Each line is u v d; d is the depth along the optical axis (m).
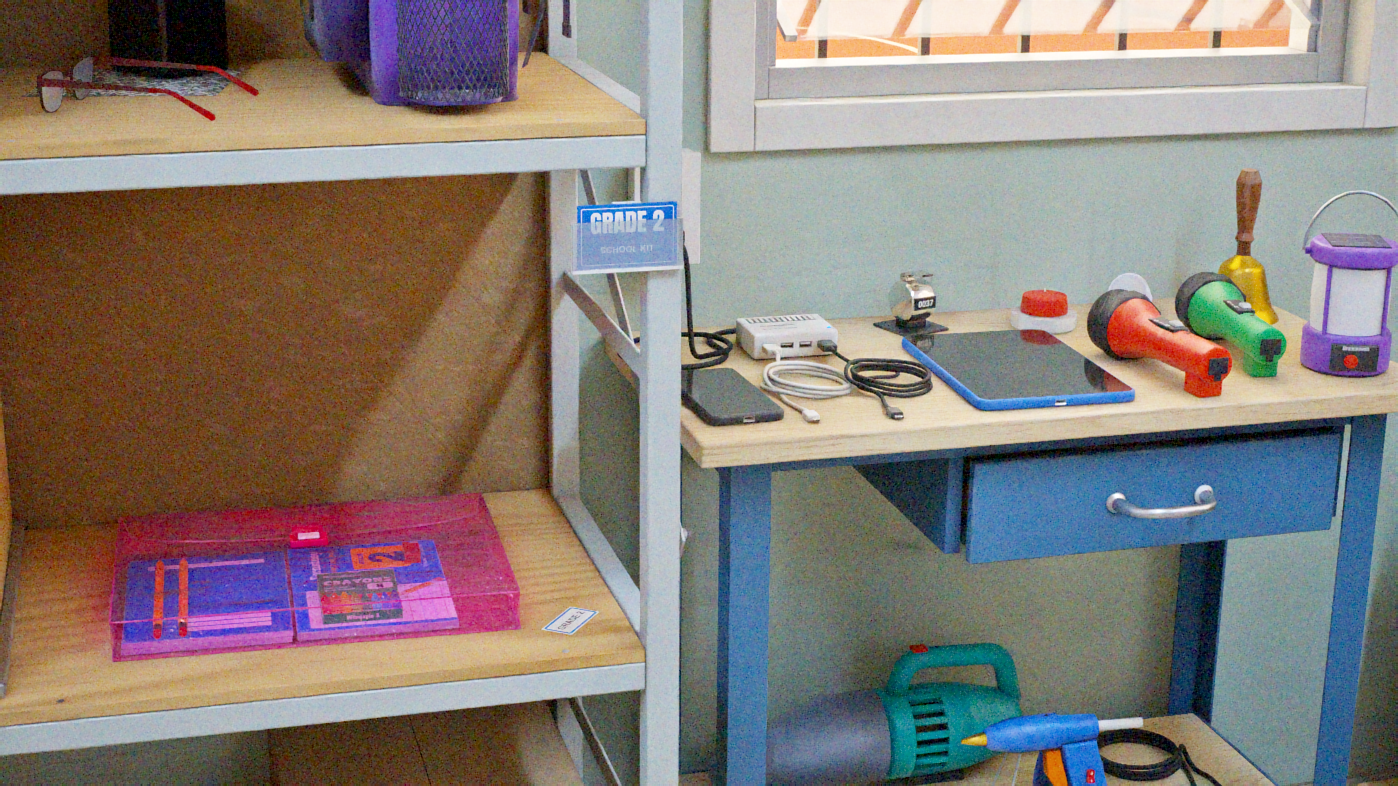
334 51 1.757
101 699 1.716
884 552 2.406
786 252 2.270
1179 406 1.994
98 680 1.752
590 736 2.177
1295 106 2.371
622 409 2.271
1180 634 2.506
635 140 1.695
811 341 2.144
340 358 2.133
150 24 1.870
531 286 2.165
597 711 2.366
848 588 2.407
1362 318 2.079
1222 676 2.581
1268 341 2.071
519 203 2.137
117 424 2.091
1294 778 2.656
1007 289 2.353
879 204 2.283
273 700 1.749
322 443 2.153
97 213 2.028
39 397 2.063
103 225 2.033
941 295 2.333
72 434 2.082
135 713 1.721
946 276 2.328
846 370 2.042
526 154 1.674
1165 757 2.420
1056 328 2.241
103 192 2.024
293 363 2.121
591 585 1.968
